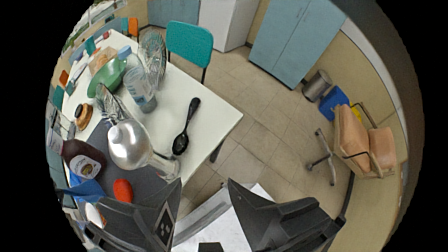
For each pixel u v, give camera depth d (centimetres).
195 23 140.8
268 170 110.5
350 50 87.5
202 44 46.8
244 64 167.1
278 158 117.6
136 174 24.0
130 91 21.8
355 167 71.0
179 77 39.7
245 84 148.8
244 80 151.6
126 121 10.4
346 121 78.1
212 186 94.8
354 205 86.4
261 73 166.2
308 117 152.1
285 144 126.0
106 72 29.9
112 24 81.1
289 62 131.9
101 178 19.0
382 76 64.3
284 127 134.7
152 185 24.3
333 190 114.7
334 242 68.7
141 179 24.0
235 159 108.6
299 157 123.3
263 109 138.3
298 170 116.7
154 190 23.9
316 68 148.3
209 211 67.7
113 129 8.0
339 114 93.3
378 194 54.8
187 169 28.6
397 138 52.4
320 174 120.3
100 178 18.8
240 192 8.7
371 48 56.1
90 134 22.0
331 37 73.6
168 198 6.9
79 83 25.2
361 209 69.4
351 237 51.1
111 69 31.4
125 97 31.7
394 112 66.4
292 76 143.8
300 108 155.0
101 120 25.5
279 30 106.4
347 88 129.4
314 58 106.4
